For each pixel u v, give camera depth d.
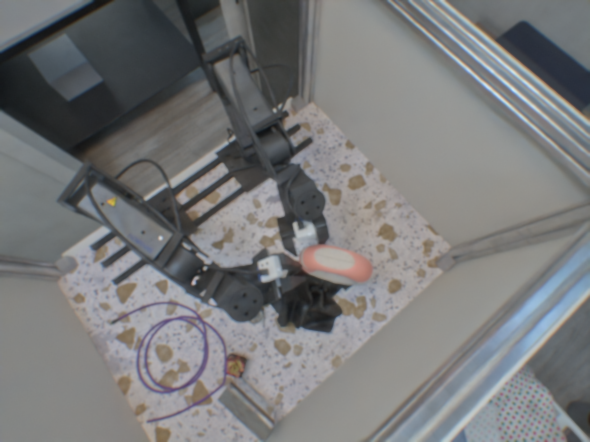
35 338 0.730
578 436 0.809
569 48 1.466
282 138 0.538
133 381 0.871
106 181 0.530
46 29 1.216
